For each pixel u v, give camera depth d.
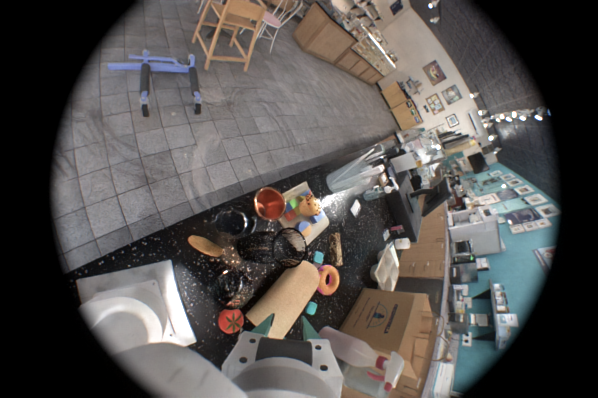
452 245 1.986
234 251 0.368
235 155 1.250
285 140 1.655
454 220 2.396
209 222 0.350
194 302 0.275
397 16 4.389
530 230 1.499
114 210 0.631
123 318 0.128
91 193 0.557
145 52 0.769
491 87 2.492
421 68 4.863
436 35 3.818
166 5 1.043
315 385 0.057
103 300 0.131
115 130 0.696
